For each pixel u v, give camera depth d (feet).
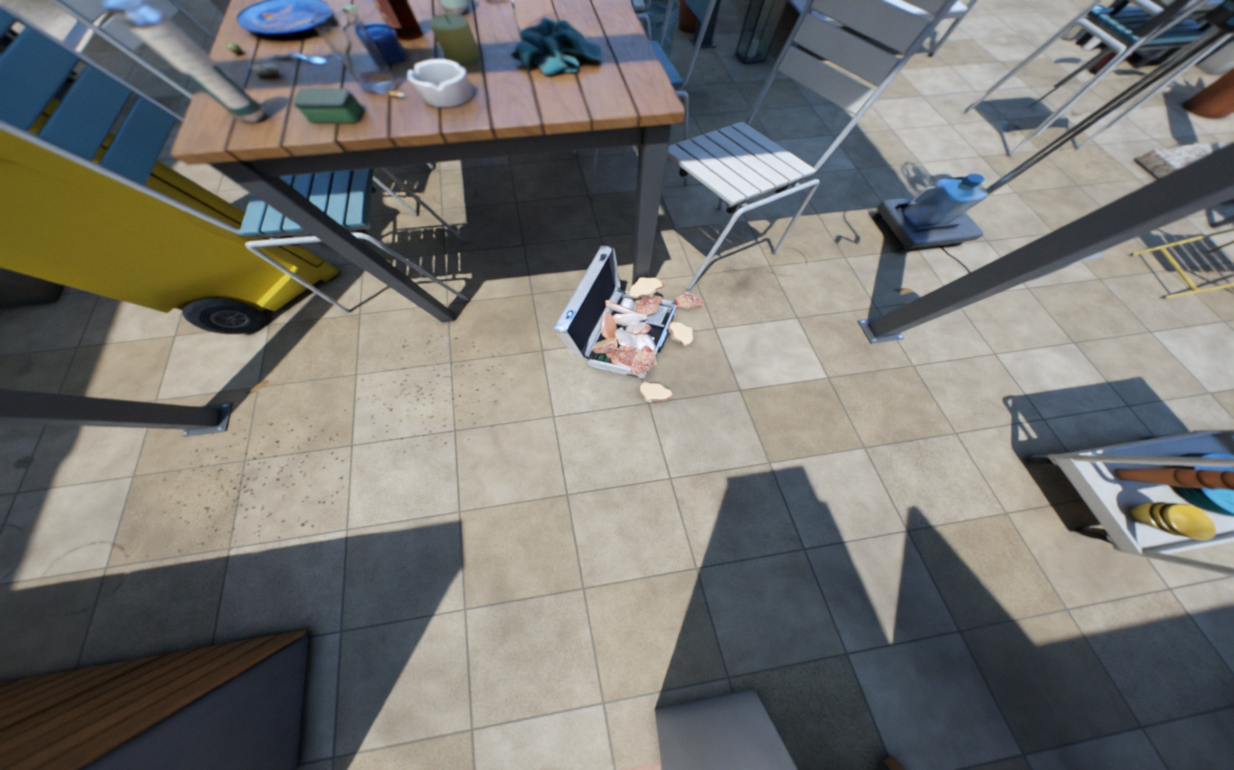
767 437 3.566
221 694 2.188
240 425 3.552
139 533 3.150
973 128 5.602
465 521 3.221
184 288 3.279
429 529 3.190
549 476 3.388
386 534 3.170
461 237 4.401
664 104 1.846
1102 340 4.067
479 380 3.777
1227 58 6.092
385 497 3.295
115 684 2.340
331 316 4.074
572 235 4.610
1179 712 2.736
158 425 3.129
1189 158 5.031
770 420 3.637
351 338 3.963
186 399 3.654
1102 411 3.719
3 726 2.027
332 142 1.709
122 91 2.282
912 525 3.251
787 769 2.086
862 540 3.196
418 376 3.788
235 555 3.089
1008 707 2.736
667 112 1.821
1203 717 2.725
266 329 3.996
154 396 3.663
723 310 4.170
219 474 3.360
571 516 3.248
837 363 3.909
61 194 2.421
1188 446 3.171
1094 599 3.032
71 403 2.608
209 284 3.408
